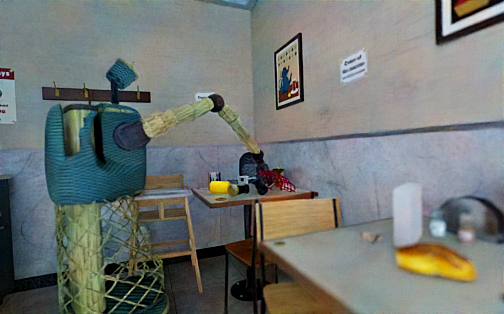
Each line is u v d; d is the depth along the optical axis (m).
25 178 2.046
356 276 0.583
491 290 0.508
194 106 1.518
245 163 2.099
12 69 2.003
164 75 2.432
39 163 2.079
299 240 0.833
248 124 2.757
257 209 1.178
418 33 1.079
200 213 2.580
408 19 1.117
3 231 1.804
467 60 0.919
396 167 1.208
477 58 0.891
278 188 1.990
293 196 1.382
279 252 0.740
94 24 2.208
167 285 2.075
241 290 1.947
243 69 2.726
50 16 2.091
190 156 2.536
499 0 0.817
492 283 0.533
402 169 1.180
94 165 1.231
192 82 2.531
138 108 2.352
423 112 1.076
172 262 2.477
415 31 1.091
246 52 2.736
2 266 1.776
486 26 0.849
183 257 2.515
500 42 0.832
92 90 2.194
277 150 2.318
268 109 2.450
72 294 1.333
